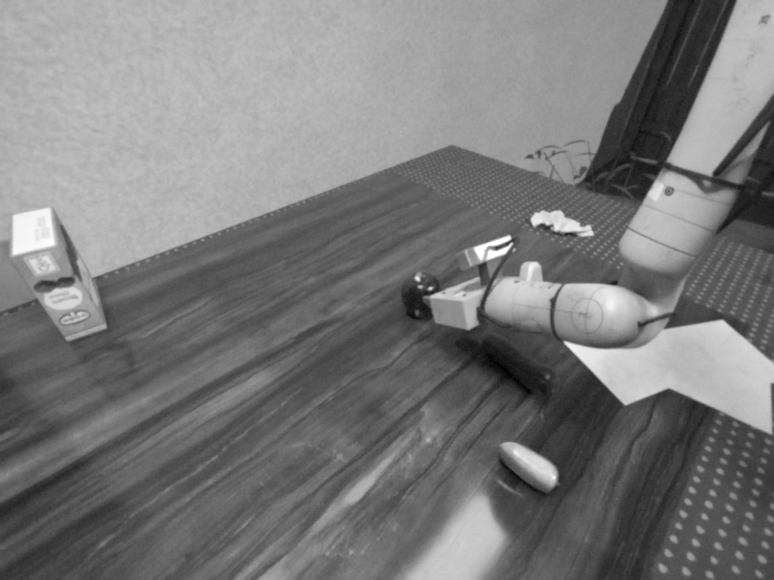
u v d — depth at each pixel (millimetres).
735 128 337
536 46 1880
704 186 359
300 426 598
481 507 519
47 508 499
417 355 715
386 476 545
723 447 600
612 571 469
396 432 597
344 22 1114
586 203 1207
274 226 1035
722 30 2932
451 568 465
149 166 922
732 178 351
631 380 688
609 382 683
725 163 338
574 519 512
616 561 477
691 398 664
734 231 2743
